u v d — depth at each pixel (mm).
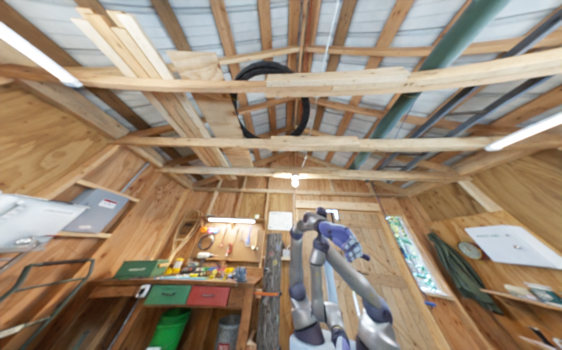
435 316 1722
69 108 1386
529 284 1421
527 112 1477
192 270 1833
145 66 1074
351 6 1437
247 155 1891
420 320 1767
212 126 1497
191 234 2354
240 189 2823
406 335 1689
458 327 1746
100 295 1471
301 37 1644
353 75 957
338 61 1778
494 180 1731
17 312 1317
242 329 1257
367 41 1559
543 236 1511
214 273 1555
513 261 1503
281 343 1662
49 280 1404
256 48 1699
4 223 1009
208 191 2891
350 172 2011
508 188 1653
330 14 1558
